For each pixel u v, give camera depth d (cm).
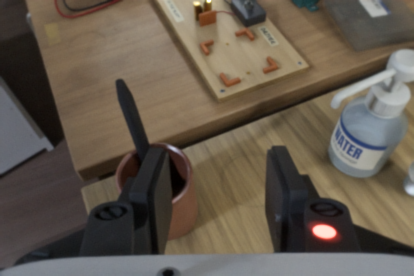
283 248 11.8
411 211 36.7
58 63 49.7
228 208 37.3
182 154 31.7
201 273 6.8
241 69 46.5
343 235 9.2
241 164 40.2
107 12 55.6
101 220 10.0
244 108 44.7
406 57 28.7
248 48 48.7
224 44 49.2
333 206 10.6
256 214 36.9
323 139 41.7
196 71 48.2
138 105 45.2
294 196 11.0
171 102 45.3
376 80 28.2
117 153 41.4
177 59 49.5
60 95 46.4
